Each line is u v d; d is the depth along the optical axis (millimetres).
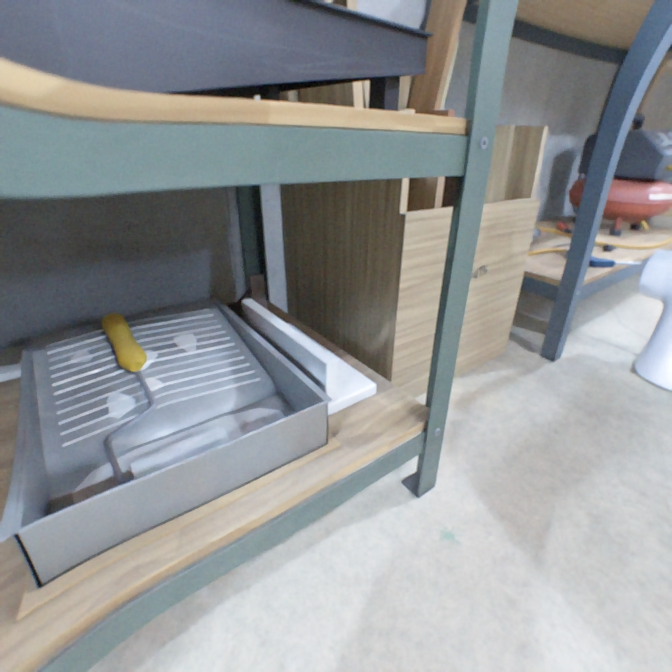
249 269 880
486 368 915
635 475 623
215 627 413
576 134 1566
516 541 515
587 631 425
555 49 1259
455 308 447
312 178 277
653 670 413
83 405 472
